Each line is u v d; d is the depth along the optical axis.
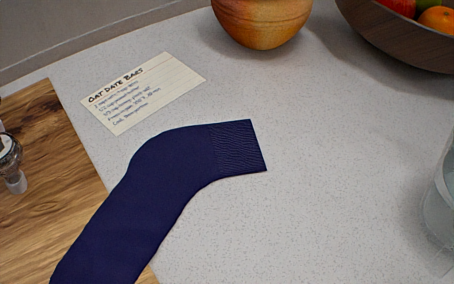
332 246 0.407
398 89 0.514
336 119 0.485
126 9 1.864
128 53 0.539
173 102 0.495
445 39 0.419
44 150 0.459
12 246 0.402
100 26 1.865
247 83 0.511
